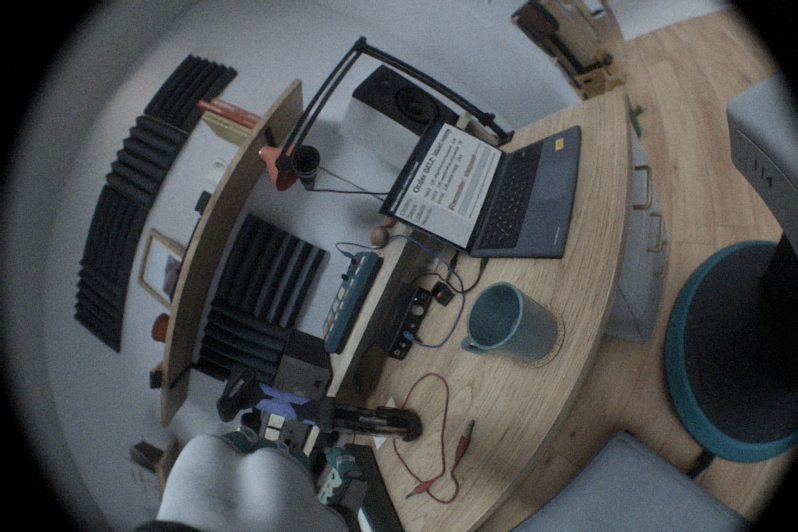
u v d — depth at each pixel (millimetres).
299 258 677
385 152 633
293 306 681
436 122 492
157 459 369
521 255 357
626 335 540
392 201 463
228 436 99
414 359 511
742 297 189
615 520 162
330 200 725
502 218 432
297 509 55
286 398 298
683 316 339
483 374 331
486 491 213
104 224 343
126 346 430
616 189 241
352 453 425
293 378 444
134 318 452
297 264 679
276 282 667
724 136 293
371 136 579
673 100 528
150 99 346
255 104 557
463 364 378
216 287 600
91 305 325
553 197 333
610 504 193
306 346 570
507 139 553
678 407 281
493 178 501
